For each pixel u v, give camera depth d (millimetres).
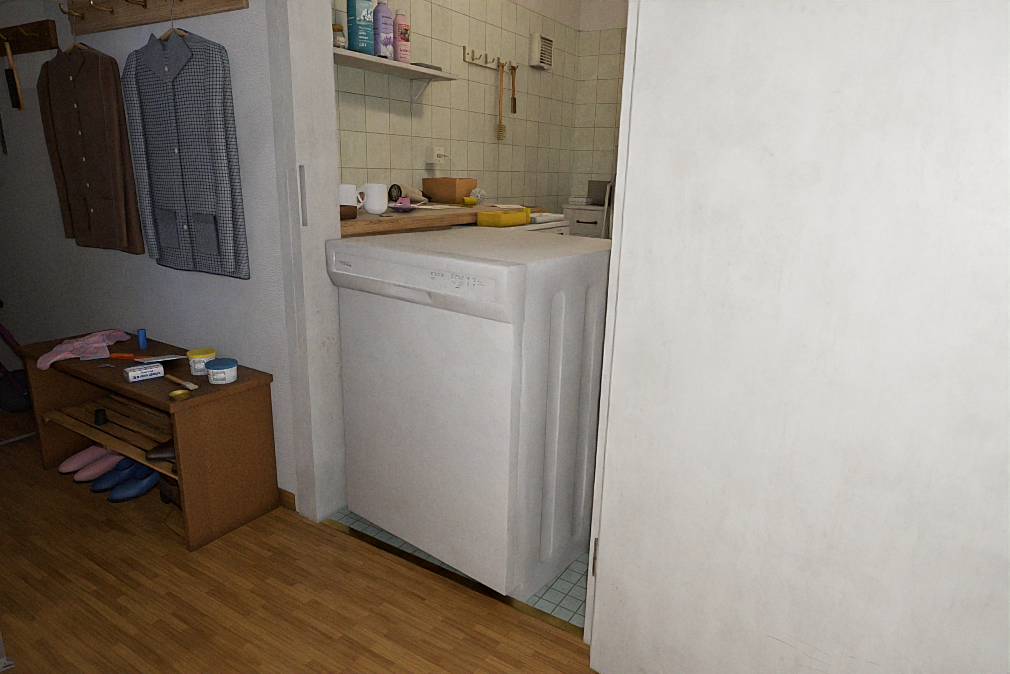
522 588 1598
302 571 1705
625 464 1234
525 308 1376
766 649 1118
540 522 1599
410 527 1714
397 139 2888
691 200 1052
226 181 1716
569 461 1657
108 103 1929
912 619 957
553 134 4092
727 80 980
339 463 1974
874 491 957
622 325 1179
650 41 1045
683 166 1049
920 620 950
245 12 1656
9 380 2602
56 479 2149
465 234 1874
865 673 1017
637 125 1087
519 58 3618
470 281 1367
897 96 847
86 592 1598
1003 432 842
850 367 946
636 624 1290
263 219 1790
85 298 2448
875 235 893
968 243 828
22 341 2847
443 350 1501
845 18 867
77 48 1972
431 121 3065
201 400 1711
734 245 1021
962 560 900
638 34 1056
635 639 1299
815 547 1029
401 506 1722
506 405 1407
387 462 1724
